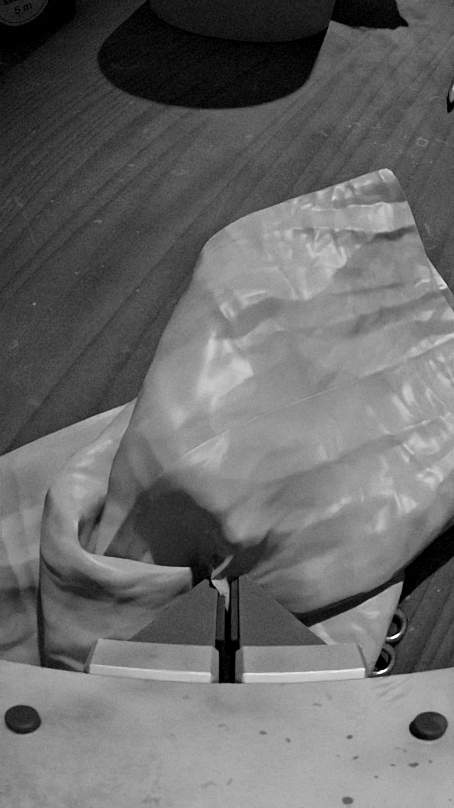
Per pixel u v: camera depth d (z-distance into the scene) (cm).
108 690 7.9
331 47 28.2
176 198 21.9
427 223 22.9
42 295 19.7
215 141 23.5
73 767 6.0
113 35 27.0
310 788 5.8
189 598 12.6
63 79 24.9
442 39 31.2
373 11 31.6
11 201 21.3
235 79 25.7
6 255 20.2
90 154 22.6
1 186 21.6
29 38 26.7
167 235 21.2
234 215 21.9
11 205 21.2
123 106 24.1
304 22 26.8
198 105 24.5
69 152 22.6
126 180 22.1
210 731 7.0
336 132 24.7
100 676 8.2
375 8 31.9
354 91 26.4
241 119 24.3
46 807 5.1
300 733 7.0
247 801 5.6
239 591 13.0
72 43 26.5
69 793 5.4
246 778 6.0
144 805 5.4
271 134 24.1
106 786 5.7
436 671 8.2
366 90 26.6
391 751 6.4
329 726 7.1
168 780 5.9
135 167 22.5
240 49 27.1
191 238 21.2
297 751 6.6
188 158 22.9
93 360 18.9
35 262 20.2
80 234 20.9
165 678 9.1
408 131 25.5
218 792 5.7
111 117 23.7
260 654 9.7
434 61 29.4
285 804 5.5
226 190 22.4
